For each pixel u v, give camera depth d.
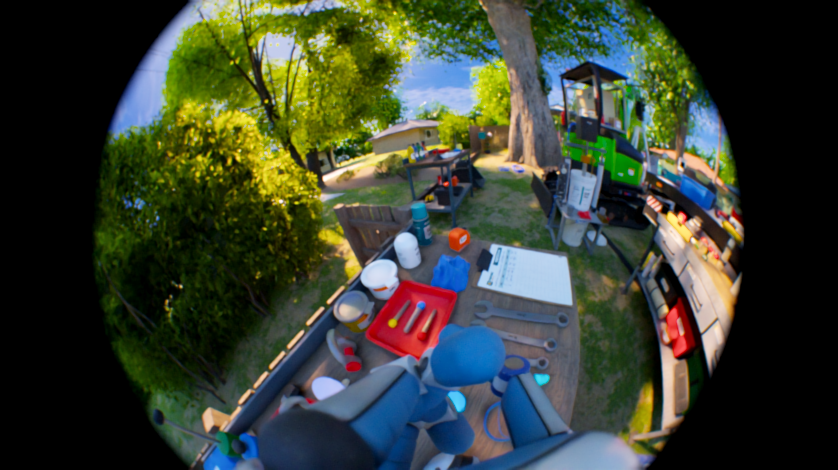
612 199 1.211
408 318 0.420
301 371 0.292
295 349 0.299
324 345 0.369
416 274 0.561
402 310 0.429
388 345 0.342
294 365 0.285
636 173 0.804
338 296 0.568
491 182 3.434
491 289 0.441
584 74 0.848
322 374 0.292
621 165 0.914
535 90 3.118
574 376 0.167
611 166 1.043
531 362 0.240
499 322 0.355
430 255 0.631
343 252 2.143
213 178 0.598
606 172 1.138
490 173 4.081
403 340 0.366
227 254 0.844
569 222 1.316
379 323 0.404
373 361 0.327
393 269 0.484
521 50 2.426
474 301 0.427
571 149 1.578
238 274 0.992
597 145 1.108
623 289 0.683
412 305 0.454
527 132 4.029
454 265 0.540
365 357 0.337
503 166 4.609
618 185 1.069
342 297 0.426
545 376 0.189
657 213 0.471
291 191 1.416
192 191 0.476
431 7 2.721
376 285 0.441
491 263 0.523
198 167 0.477
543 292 0.376
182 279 0.481
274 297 1.501
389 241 0.804
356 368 0.294
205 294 0.593
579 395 0.350
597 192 1.025
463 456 0.101
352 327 0.377
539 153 4.041
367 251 1.649
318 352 0.349
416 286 0.486
